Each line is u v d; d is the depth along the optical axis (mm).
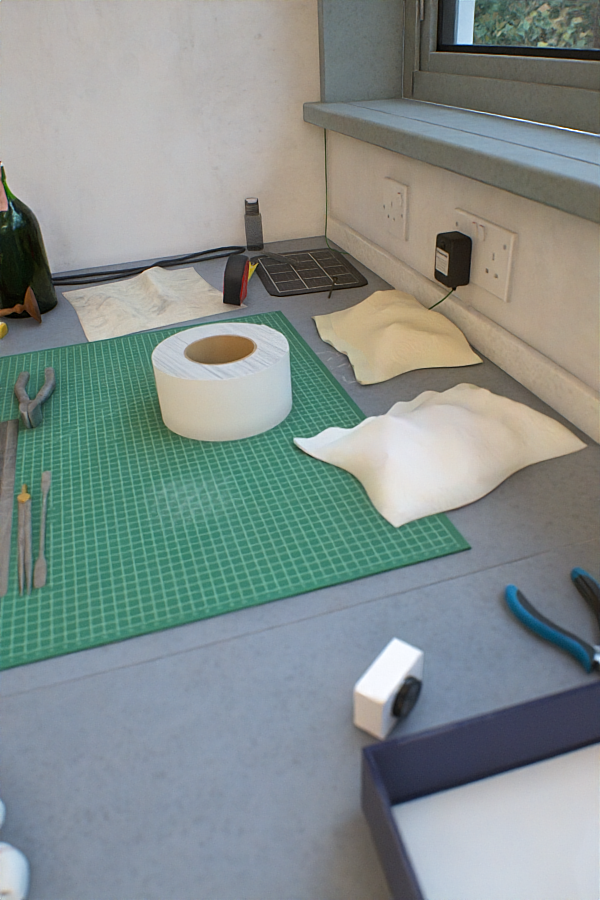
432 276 1027
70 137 1190
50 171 1208
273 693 462
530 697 449
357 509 626
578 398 721
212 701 459
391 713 424
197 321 1046
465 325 926
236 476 681
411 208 1046
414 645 492
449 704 448
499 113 970
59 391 859
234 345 802
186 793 403
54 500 660
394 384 839
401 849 311
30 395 854
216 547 590
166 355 757
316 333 984
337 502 637
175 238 1340
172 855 371
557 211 715
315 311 1058
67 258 1295
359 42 1173
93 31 1117
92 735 439
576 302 717
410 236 1070
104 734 440
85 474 696
